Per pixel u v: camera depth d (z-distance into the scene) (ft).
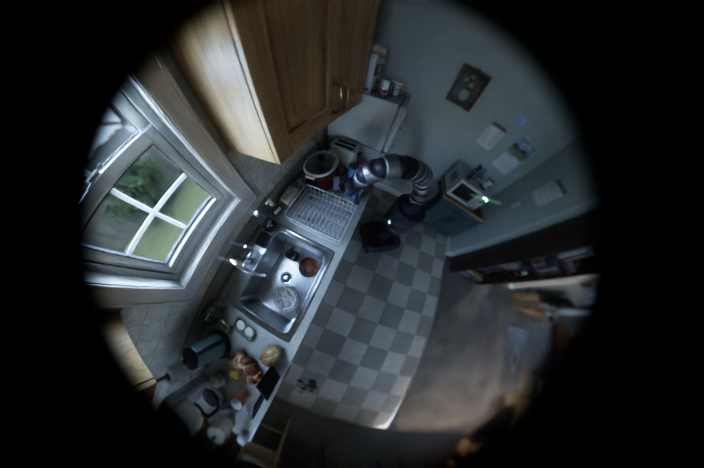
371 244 5.080
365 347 4.056
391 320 4.545
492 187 3.596
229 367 1.373
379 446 1.941
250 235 2.398
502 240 3.167
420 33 1.272
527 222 2.182
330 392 3.164
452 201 3.992
